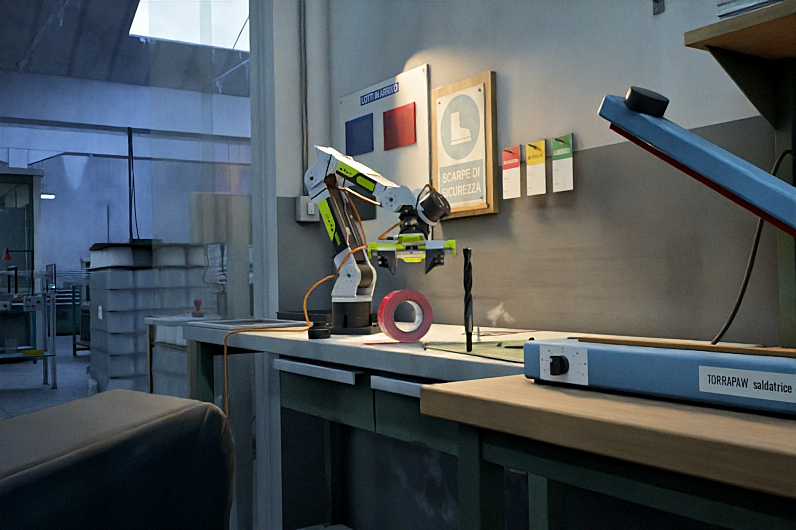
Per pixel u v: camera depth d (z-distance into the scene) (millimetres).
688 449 644
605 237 1705
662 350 815
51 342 7937
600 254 1717
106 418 816
